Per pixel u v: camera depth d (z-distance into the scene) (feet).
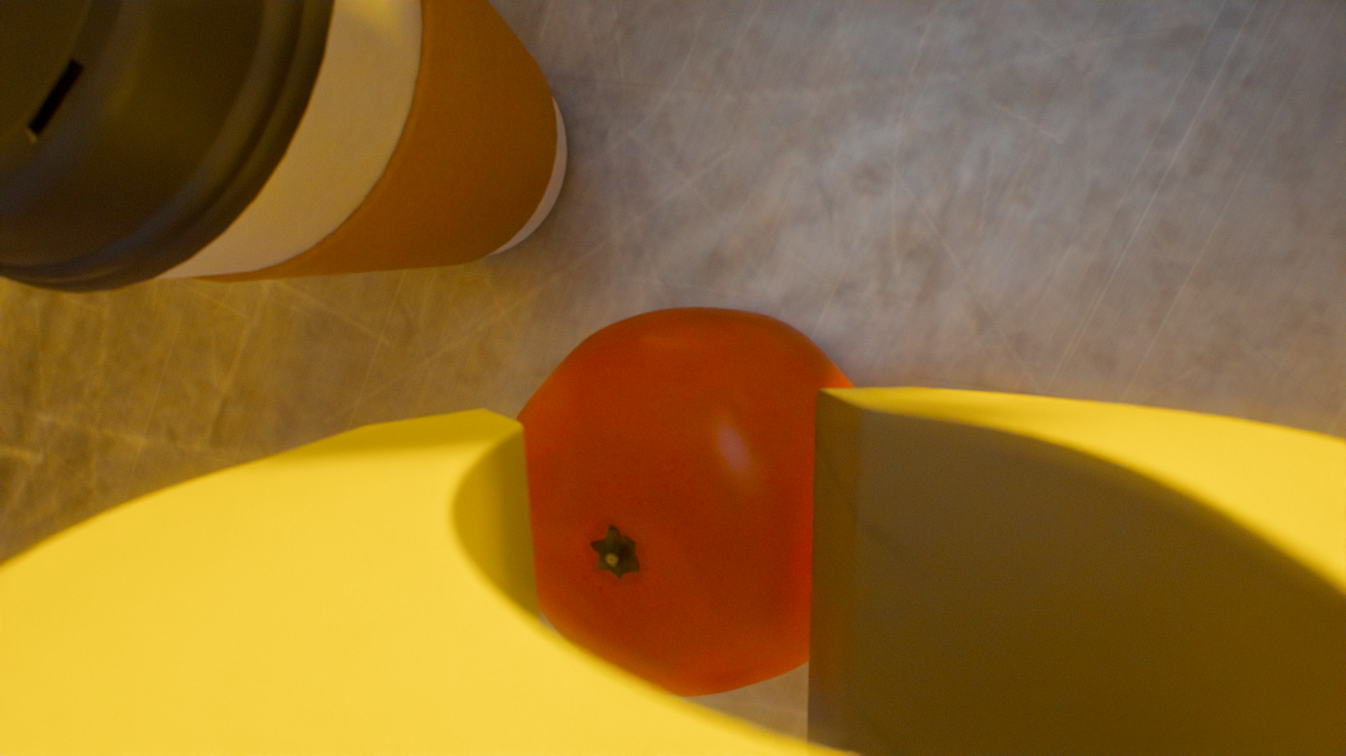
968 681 0.209
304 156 0.267
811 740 0.358
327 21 0.243
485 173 0.396
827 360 0.420
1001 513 0.190
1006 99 0.472
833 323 0.507
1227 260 0.447
